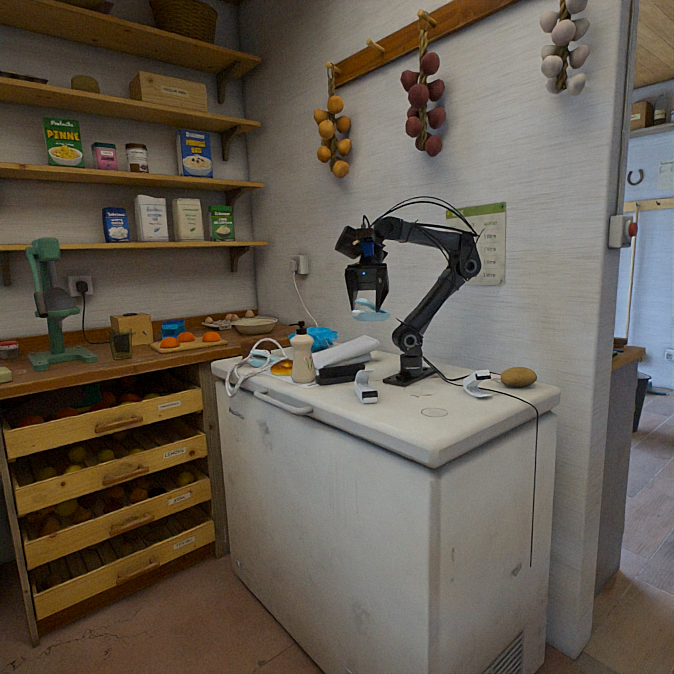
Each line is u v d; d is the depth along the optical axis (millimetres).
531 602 1202
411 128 1357
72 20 1665
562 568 1326
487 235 1358
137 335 1863
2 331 1789
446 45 1374
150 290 2131
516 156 1256
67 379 1405
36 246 1488
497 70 1263
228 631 1497
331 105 1642
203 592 1677
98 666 1386
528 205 1250
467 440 912
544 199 1214
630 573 1691
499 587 1075
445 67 1387
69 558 1725
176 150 2132
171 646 1447
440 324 1543
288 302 2253
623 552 1807
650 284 3767
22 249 1628
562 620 1350
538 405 1094
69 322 1933
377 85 1607
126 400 1662
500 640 1112
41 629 1504
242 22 2212
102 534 1537
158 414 1612
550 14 1039
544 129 1188
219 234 2180
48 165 1746
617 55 1044
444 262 1494
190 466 1888
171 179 1930
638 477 2379
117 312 2050
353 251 1184
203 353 1680
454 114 1387
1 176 1706
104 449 1671
